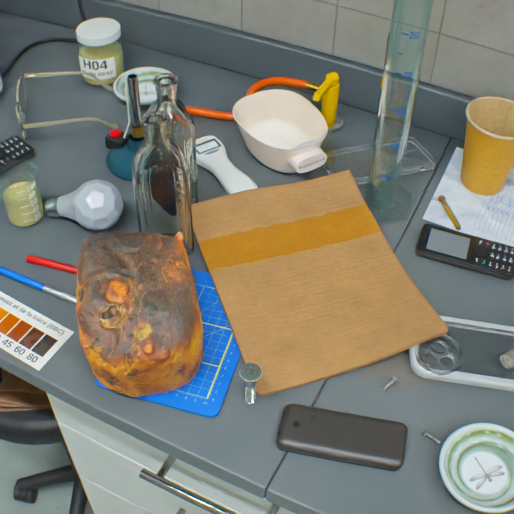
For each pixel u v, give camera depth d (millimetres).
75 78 1126
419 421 709
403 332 770
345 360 753
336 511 642
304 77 1083
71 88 1106
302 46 1071
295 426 692
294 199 913
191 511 908
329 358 756
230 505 832
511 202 938
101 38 1045
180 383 718
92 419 851
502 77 948
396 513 640
